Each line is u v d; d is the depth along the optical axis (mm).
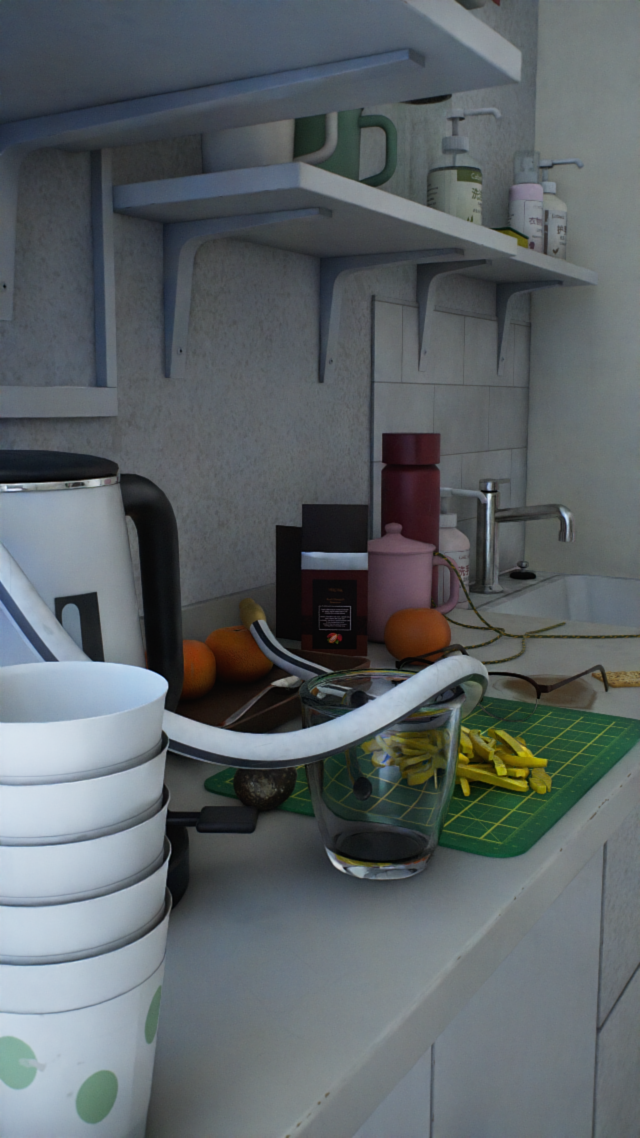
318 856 596
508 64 675
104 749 313
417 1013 453
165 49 629
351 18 578
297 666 878
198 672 883
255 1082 398
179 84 698
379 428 1378
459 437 1592
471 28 625
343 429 1312
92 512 500
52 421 899
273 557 1201
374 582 1110
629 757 764
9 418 859
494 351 1682
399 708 518
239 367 1119
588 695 925
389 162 1018
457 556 1416
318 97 728
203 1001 452
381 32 600
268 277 1152
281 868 581
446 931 512
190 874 573
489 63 655
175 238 992
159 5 559
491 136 1625
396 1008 447
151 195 902
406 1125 536
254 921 522
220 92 695
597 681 972
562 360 1793
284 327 1185
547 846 610
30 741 304
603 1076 859
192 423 1059
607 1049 864
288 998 454
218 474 1102
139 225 973
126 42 617
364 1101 416
